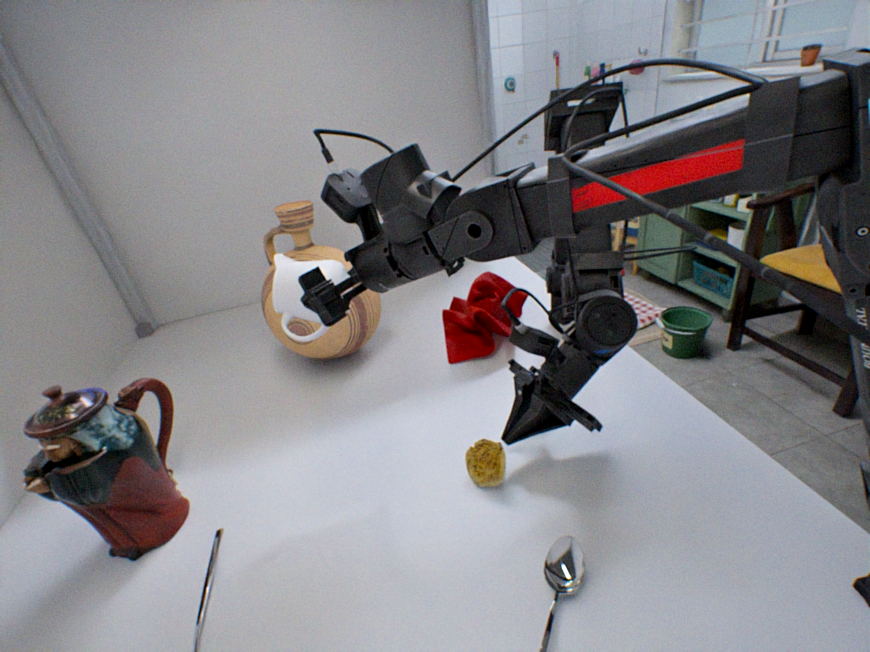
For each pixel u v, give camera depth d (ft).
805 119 0.745
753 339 6.430
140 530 1.670
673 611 1.288
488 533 1.588
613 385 2.199
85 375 2.754
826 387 5.889
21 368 2.277
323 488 1.880
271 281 2.441
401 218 1.241
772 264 5.847
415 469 1.901
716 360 6.700
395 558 1.554
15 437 2.137
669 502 1.595
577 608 1.331
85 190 3.094
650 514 1.565
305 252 2.441
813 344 6.708
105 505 1.541
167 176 3.198
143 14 2.762
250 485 1.954
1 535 1.903
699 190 0.871
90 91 2.866
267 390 2.592
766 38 6.812
